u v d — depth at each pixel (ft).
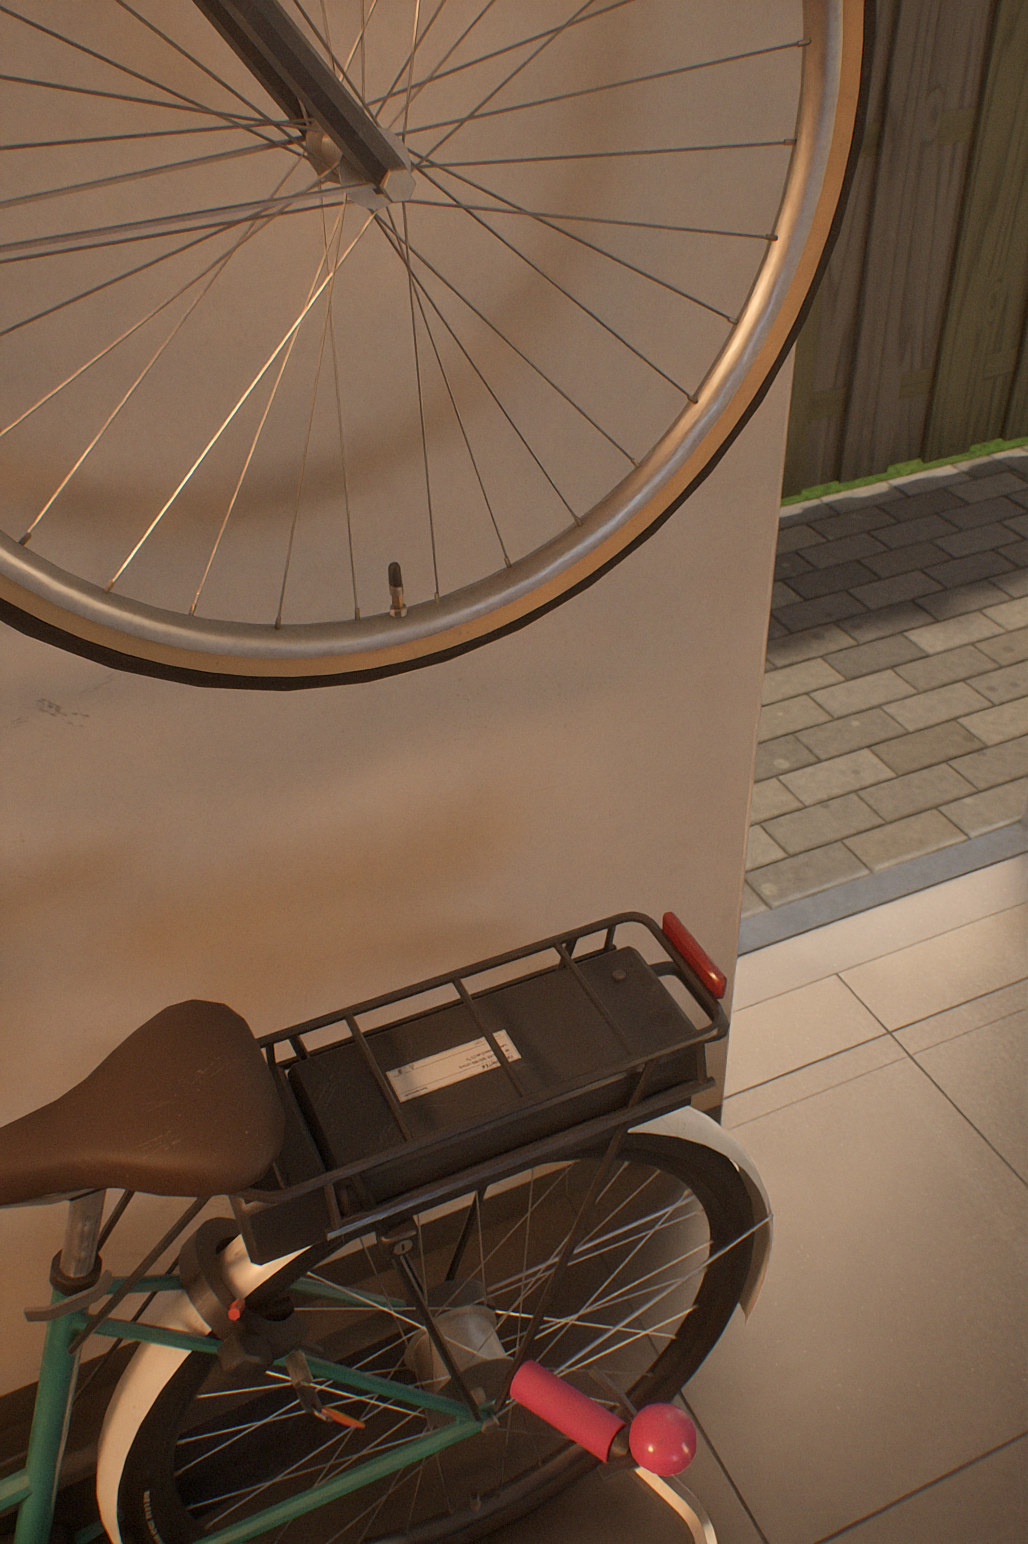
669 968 4.301
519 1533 5.459
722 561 4.901
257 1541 5.463
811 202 3.024
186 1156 3.319
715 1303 5.235
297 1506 4.500
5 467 3.681
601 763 5.193
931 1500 5.522
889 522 11.981
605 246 4.057
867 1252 6.391
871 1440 5.712
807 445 11.887
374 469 4.135
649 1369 5.430
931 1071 7.214
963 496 12.323
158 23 3.275
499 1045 3.874
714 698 5.256
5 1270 5.333
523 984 4.153
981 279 11.621
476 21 2.631
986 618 10.704
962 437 12.504
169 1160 3.319
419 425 4.118
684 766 5.390
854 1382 5.906
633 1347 6.053
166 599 4.082
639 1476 3.382
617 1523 5.479
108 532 3.896
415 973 5.390
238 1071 3.502
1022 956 7.850
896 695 9.919
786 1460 5.656
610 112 3.846
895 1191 6.645
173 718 4.312
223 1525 5.514
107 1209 5.386
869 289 11.200
